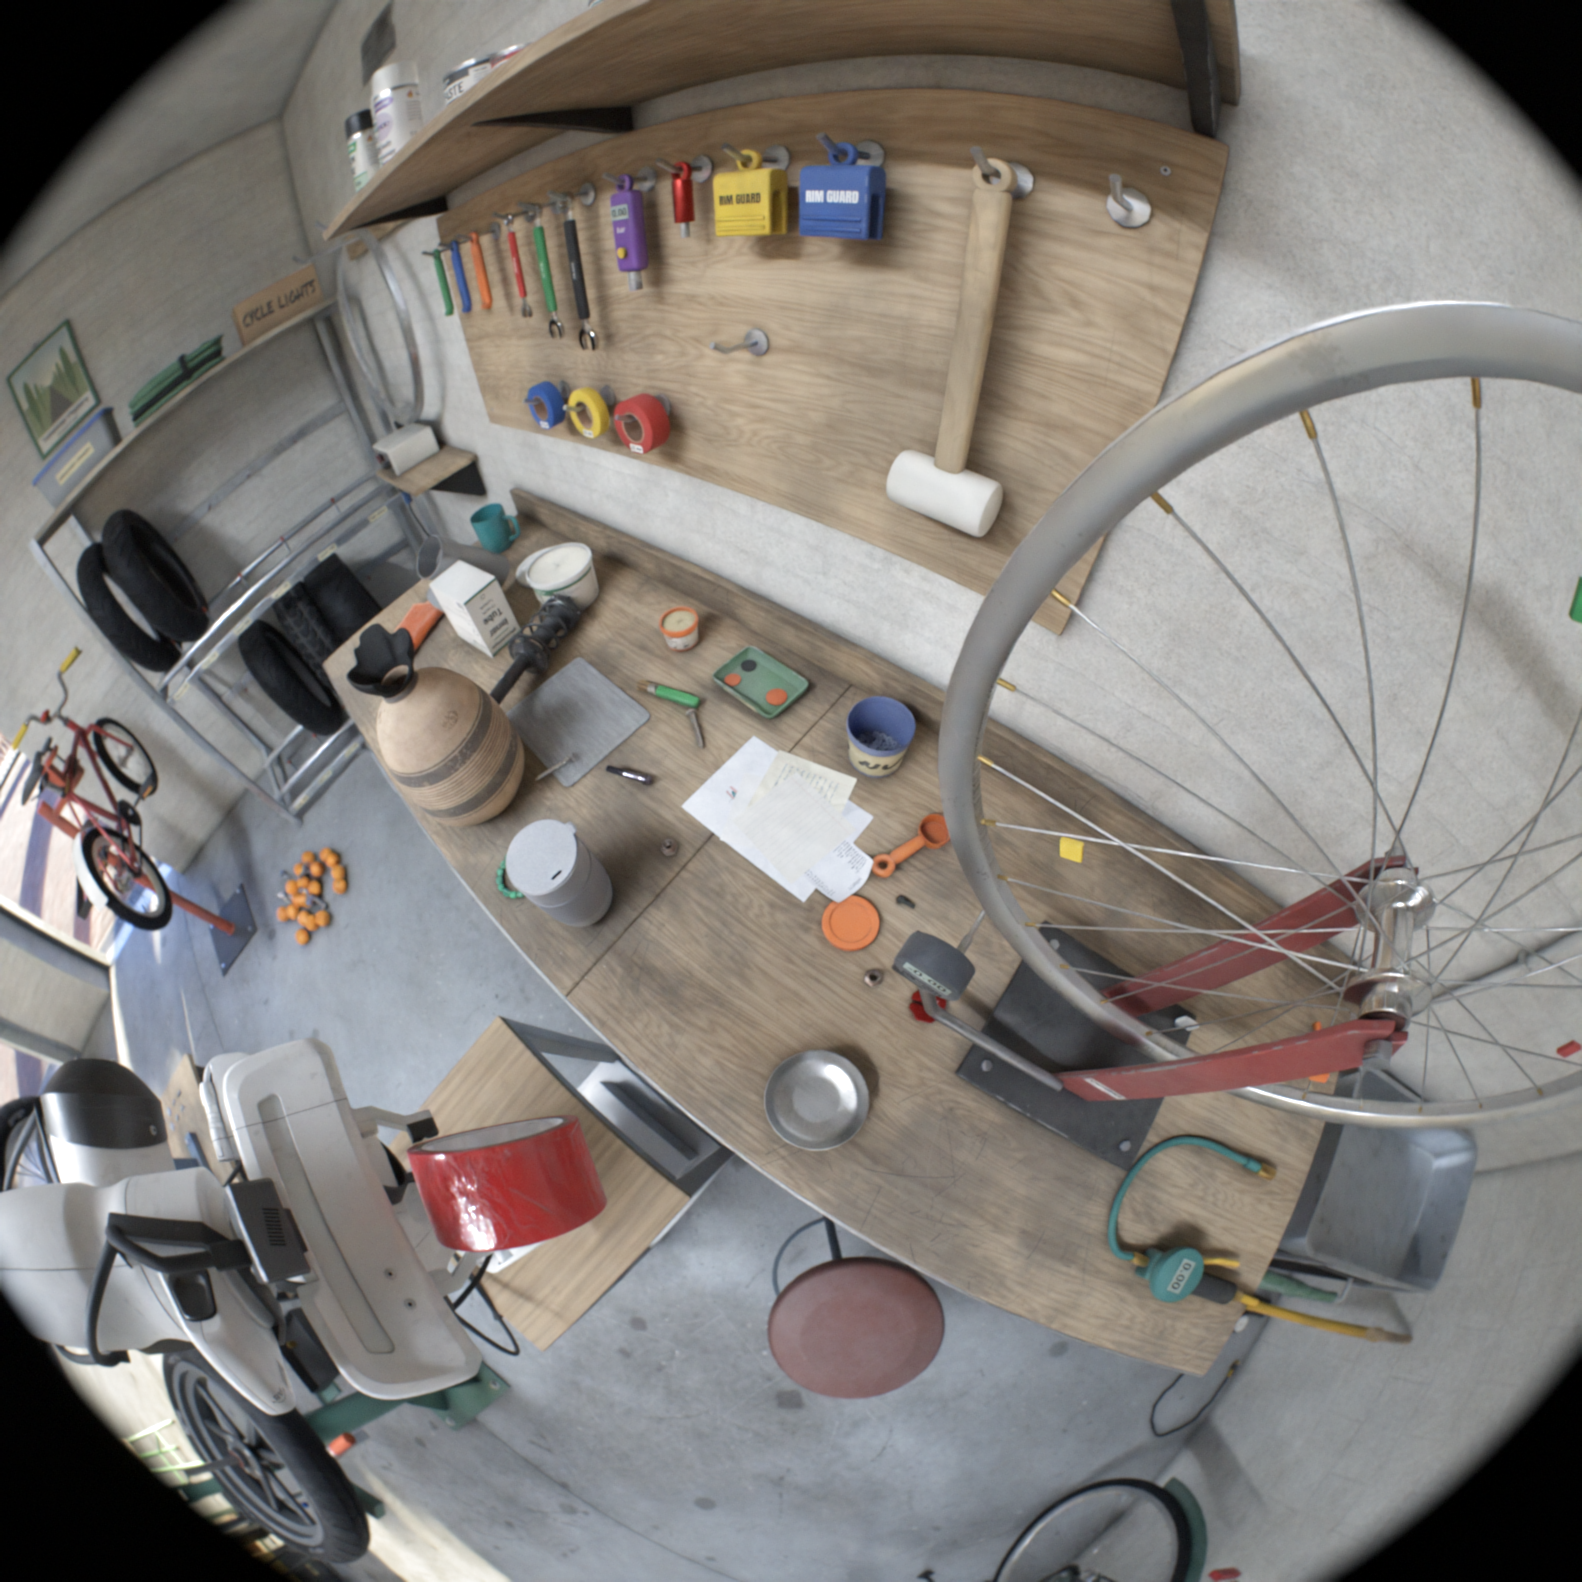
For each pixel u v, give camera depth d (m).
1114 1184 0.450
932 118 0.209
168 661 0.898
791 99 0.230
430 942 1.431
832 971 0.602
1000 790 0.736
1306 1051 0.201
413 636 0.874
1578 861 0.168
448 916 1.484
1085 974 0.583
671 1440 0.655
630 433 0.630
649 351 0.562
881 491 0.546
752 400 0.546
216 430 0.897
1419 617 0.258
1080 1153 0.476
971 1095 0.523
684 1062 0.540
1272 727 0.439
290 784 1.568
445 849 0.666
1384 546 0.253
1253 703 0.441
